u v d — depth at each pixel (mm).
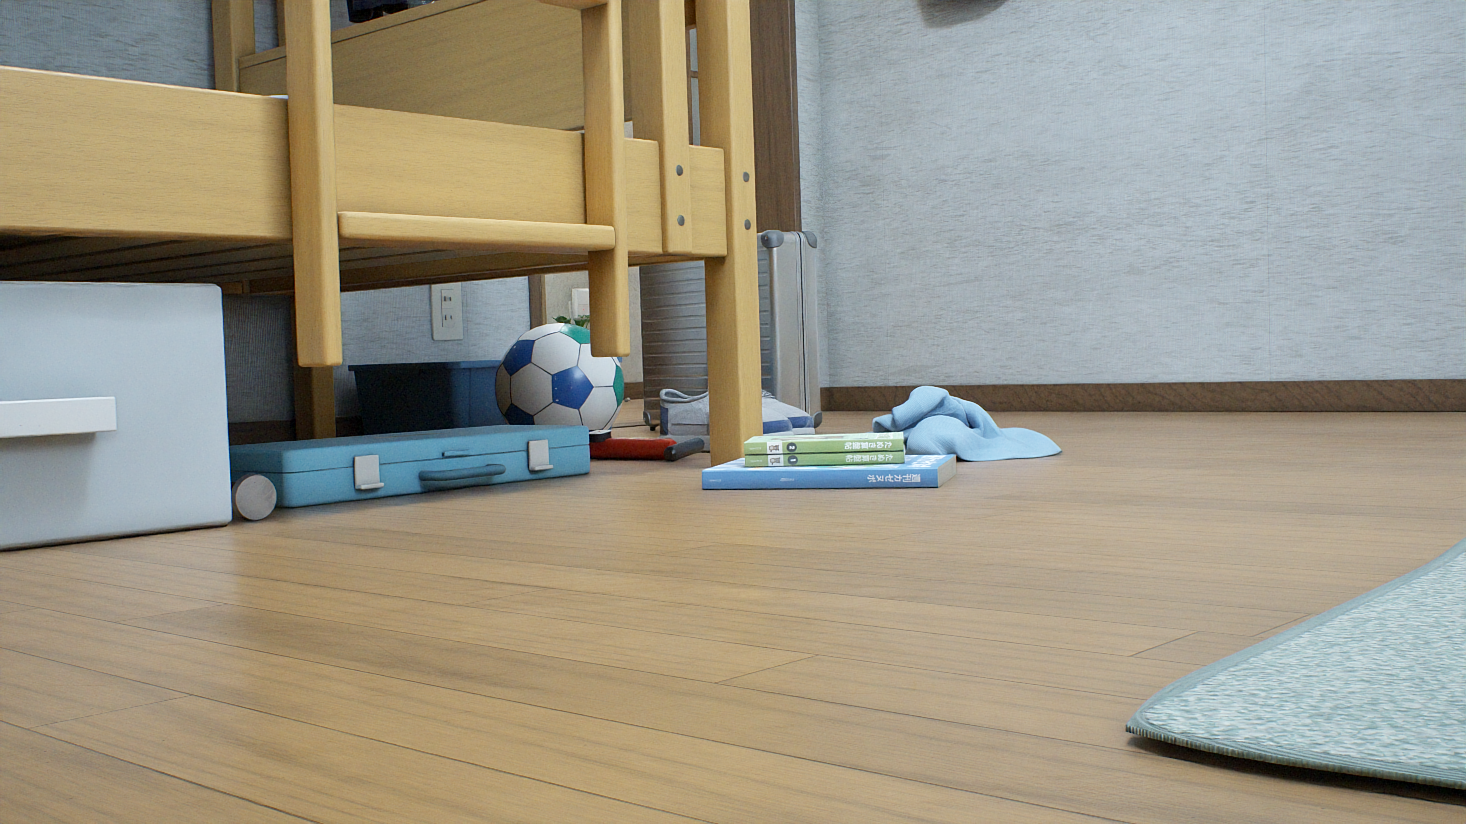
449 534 1319
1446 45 2744
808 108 3665
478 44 2056
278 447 1663
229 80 2460
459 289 2882
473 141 1620
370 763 569
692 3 1954
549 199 1700
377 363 2754
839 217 3679
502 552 1184
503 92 2027
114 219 1329
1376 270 2847
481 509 1533
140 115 1346
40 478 1310
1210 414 2958
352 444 1676
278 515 1539
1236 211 3020
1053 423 2815
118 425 1361
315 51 1417
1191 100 3070
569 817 494
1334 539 1103
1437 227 2771
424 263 2161
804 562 1073
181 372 1406
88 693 711
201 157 1389
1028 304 3345
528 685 697
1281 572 957
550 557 1144
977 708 625
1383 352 2847
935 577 983
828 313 3717
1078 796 499
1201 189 3066
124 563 1192
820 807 496
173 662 780
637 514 1435
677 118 1834
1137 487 1540
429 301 2839
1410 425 2408
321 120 1421
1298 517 1243
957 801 498
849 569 1031
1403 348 2822
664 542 1214
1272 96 2960
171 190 1368
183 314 1407
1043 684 665
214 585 1054
